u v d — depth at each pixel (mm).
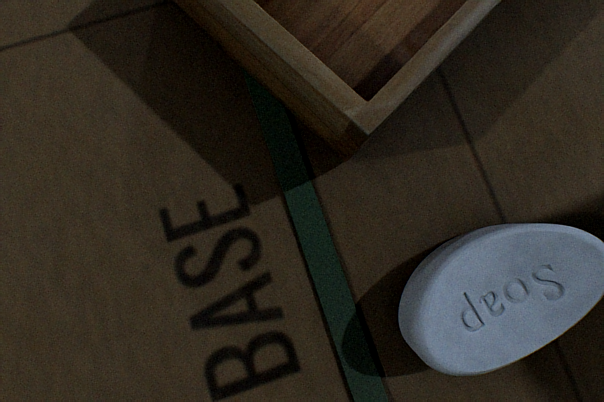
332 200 156
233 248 152
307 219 152
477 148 161
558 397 145
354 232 154
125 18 168
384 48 156
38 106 160
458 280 126
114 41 166
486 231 137
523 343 124
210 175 157
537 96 165
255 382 144
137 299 148
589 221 156
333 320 146
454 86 165
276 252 152
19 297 147
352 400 143
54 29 166
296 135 160
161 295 148
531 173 159
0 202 153
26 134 158
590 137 163
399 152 160
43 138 158
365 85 154
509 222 156
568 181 159
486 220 156
